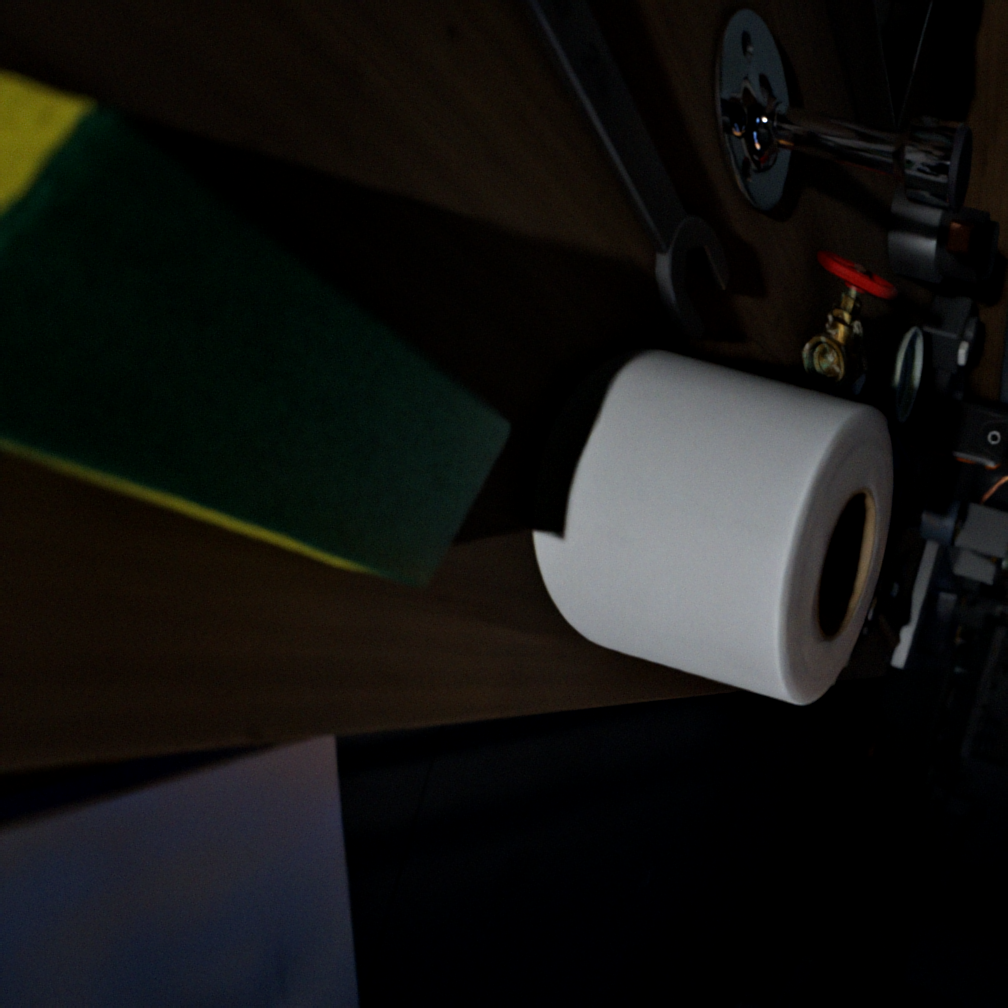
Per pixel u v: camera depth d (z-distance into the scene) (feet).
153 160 0.289
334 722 0.515
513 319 0.571
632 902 6.796
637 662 0.950
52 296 0.271
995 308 2.510
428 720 0.606
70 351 0.280
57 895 0.436
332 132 0.402
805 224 1.075
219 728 0.436
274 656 0.457
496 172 0.515
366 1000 3.633
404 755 3.405
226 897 0.544
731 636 0.687
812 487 0.640
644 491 0.635
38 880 0.424
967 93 1.601
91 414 0.292
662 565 0.651
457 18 0.454
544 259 0.584
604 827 5.741
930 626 7.578
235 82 0.353
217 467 0.343
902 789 19.196
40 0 0.284
